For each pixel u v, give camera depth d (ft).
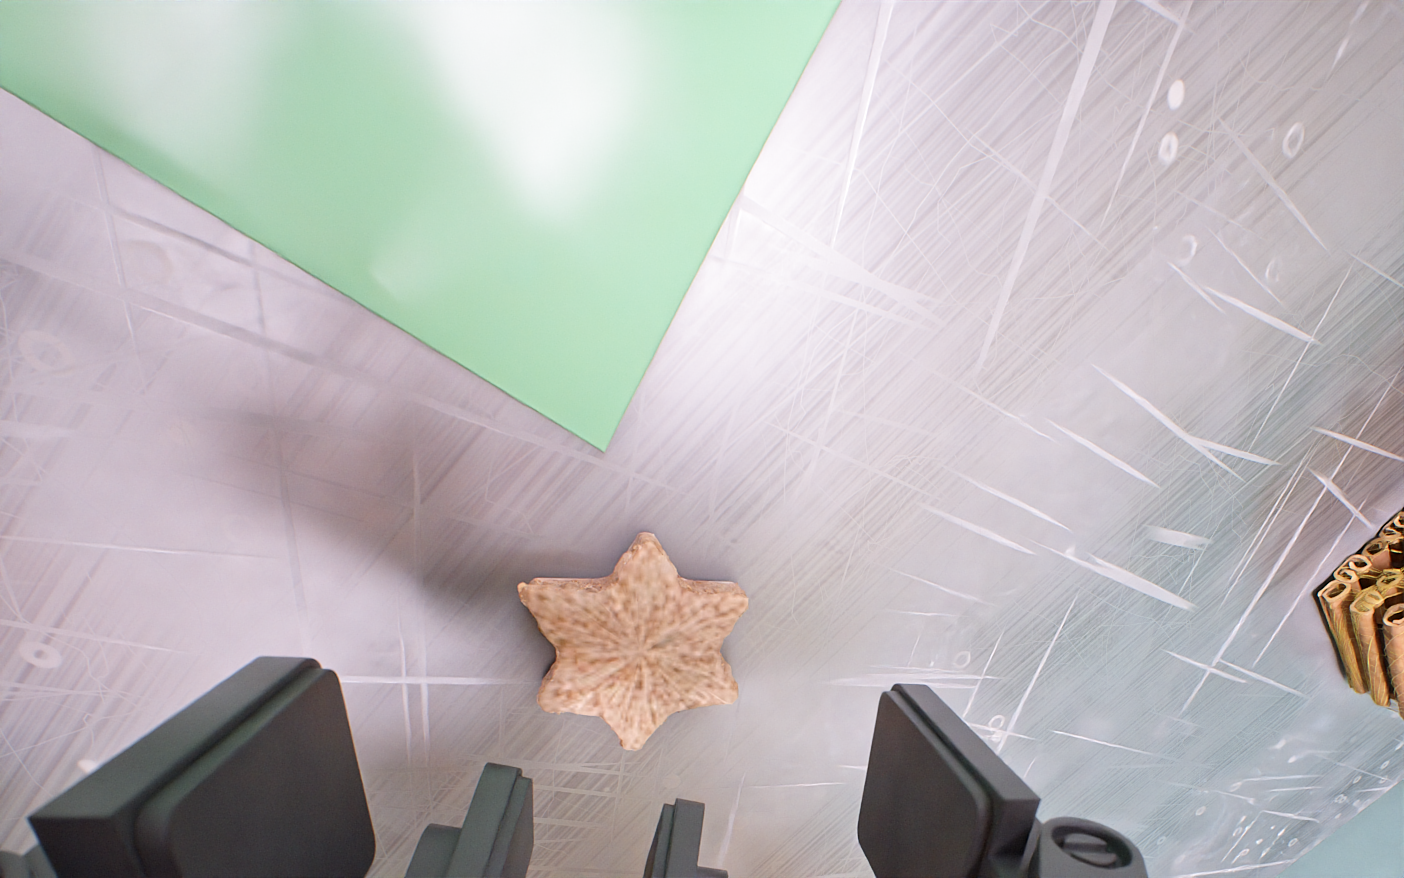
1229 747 0.915
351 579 0.409
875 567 0.542
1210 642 0.759
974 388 0.480
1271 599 0.752
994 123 0.384
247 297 0.316
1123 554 0.630
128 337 0.308
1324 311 0.544
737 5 0.293
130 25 0.236
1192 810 0.986
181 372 0.323
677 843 0.361
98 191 0.277
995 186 0.405
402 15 0.260
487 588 0.442
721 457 0.447
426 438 0.379
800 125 0.354
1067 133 0.400
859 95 0.354
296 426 0.353
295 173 0.275
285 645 0.417
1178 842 1.032
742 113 0.317
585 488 0.427
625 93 0.298
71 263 0.287
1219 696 0.831
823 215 0.383
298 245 0.289
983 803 0.252
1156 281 0.478
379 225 0.295
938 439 0.494
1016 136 0.392
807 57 0.313
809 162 0.365
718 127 0.318
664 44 0.293
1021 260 0.437
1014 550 0.582
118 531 0.351
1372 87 0.446
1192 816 0.997
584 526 0.442
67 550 0.347
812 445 0.464
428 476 0.391
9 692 0.375
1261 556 0.702
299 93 0.262
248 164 0.269
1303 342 0.556
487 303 0.327
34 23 0.228
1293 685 0.880
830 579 0.534
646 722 0.515
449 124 0.284
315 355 0.339
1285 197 0.473
